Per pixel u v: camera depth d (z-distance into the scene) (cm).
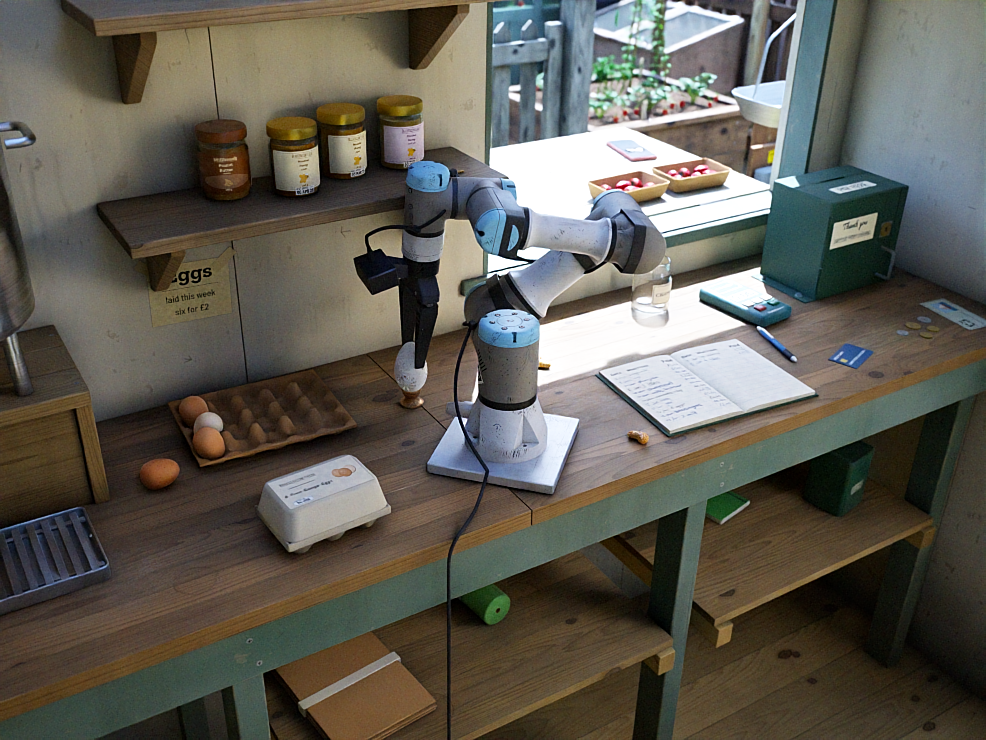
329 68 162.0
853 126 229.0
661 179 234.6
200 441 153.4
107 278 157.8
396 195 156.6
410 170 149.5
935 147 212.7
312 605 133.6
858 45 221.8
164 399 171.5
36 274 152.0
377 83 167.3
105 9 128.9
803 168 229.9
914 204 220.4
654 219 222.8
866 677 242.1
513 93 497.6
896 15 213.1
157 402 171.1
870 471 249.1
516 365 149.0
